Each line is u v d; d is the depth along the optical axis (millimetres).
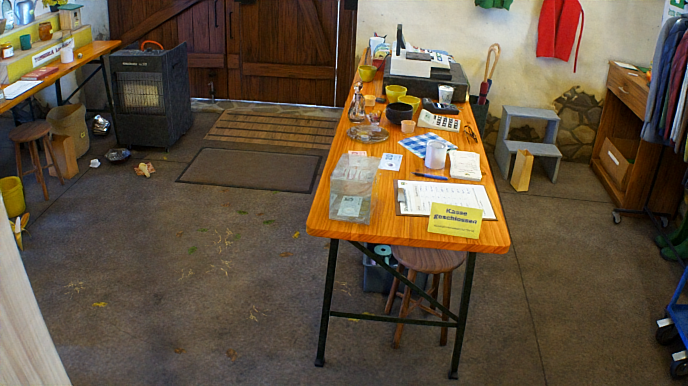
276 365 1978
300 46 4181
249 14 4096
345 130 2113
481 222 1534
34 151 2834
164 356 1972
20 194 2789
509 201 3199
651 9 3103
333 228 1479
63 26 3278
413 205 1600
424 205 1603
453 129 2147
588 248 2752
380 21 3471
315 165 3522
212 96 4440
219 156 3584
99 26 4102
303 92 4373
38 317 203
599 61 3367
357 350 2070
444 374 1959
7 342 179
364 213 1543
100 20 4100
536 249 2738
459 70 2652
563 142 3709
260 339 2101
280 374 1938
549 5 3170
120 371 1873
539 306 2321
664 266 2589
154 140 3543
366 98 2358
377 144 2003
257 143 3814
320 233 1478
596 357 2008
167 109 3442
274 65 4254
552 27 3236
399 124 2186
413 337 2144
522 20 3325
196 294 2325
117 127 3530
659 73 2384
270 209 3011
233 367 1954
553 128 3476
